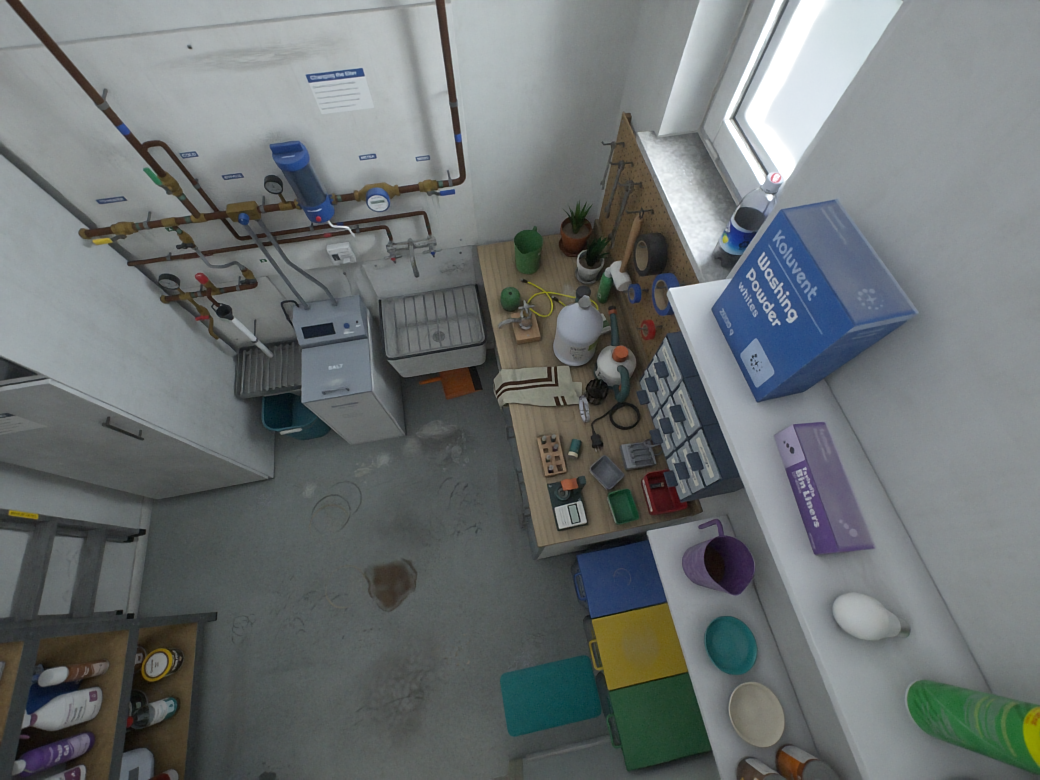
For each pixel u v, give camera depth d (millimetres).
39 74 1043
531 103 1352
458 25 1132
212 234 1534
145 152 1188
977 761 556
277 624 2042
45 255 1243
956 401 567
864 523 620
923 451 623
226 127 1229
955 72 505
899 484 669
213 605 2075
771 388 709
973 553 580
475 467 2342
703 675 1046
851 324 539
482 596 2090
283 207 1415
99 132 1179
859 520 622
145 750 1710
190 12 1008
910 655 603
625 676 1553
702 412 953
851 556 655
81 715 1428
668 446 1138
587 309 1355
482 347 1961
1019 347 492
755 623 1091
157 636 1908
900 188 589
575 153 1542
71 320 1288
